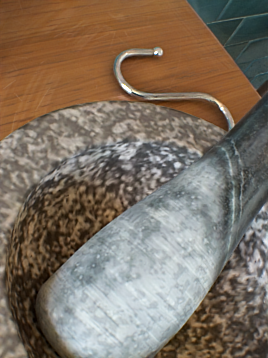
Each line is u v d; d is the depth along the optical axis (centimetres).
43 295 14.6
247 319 18.4
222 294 19.5
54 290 14.4
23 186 15.4
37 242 17.3
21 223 15.9
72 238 18.8
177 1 35.3
